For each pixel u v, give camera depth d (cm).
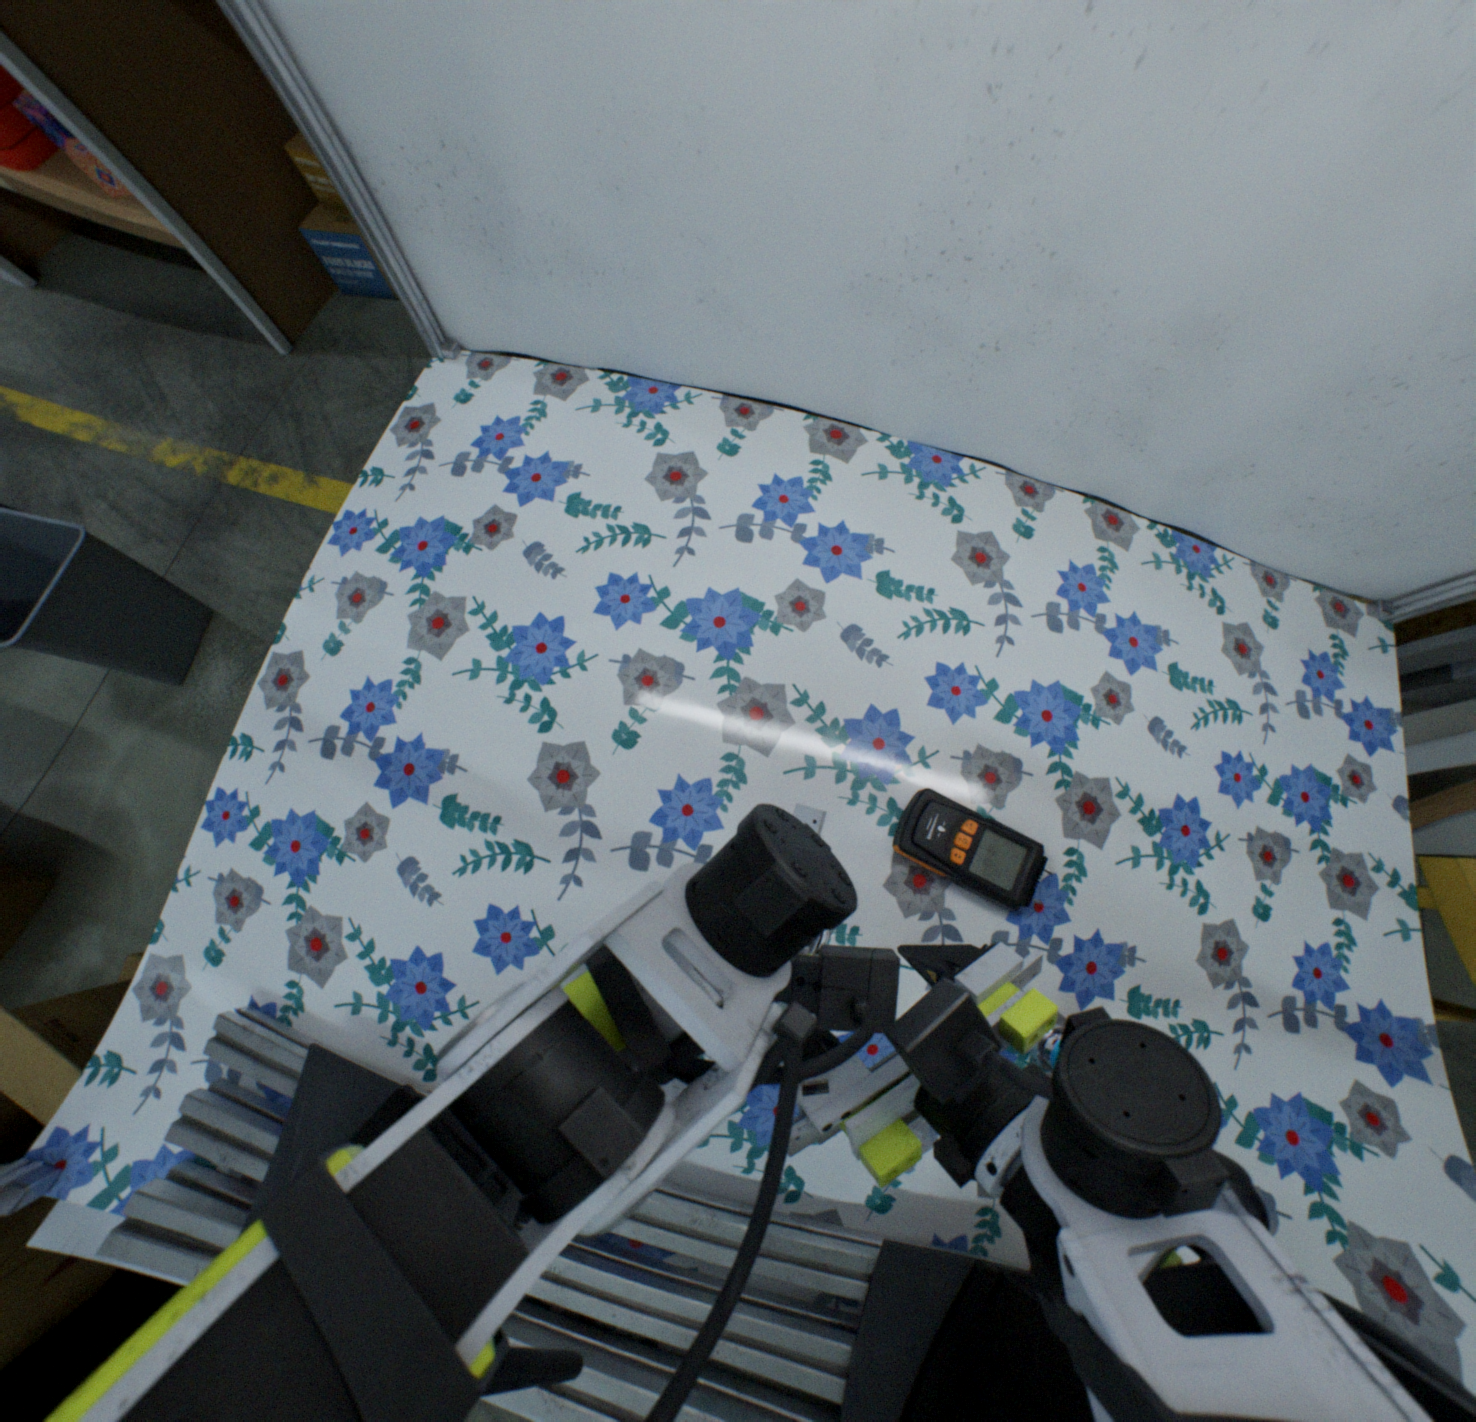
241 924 51.5
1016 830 54.4
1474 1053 110.7
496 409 67.9
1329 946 50.4
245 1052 45.2
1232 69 28.6
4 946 115.8
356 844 54.0
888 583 61.3
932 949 38.8
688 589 61.1
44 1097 65.8
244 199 137.9
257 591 142.4
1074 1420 36.5
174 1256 40.5
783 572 61.6
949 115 33.6
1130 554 62.6
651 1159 16.8
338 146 45.3
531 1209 15.8
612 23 33.7
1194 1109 17.4
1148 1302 16.2
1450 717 104.0
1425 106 28.8
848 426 66.9
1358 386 40.7
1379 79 28.2
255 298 149.8
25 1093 66.9
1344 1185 44.9
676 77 35.7
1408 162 30.4
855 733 57.0
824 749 56.6
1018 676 58.6
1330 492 50.0
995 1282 39.4
